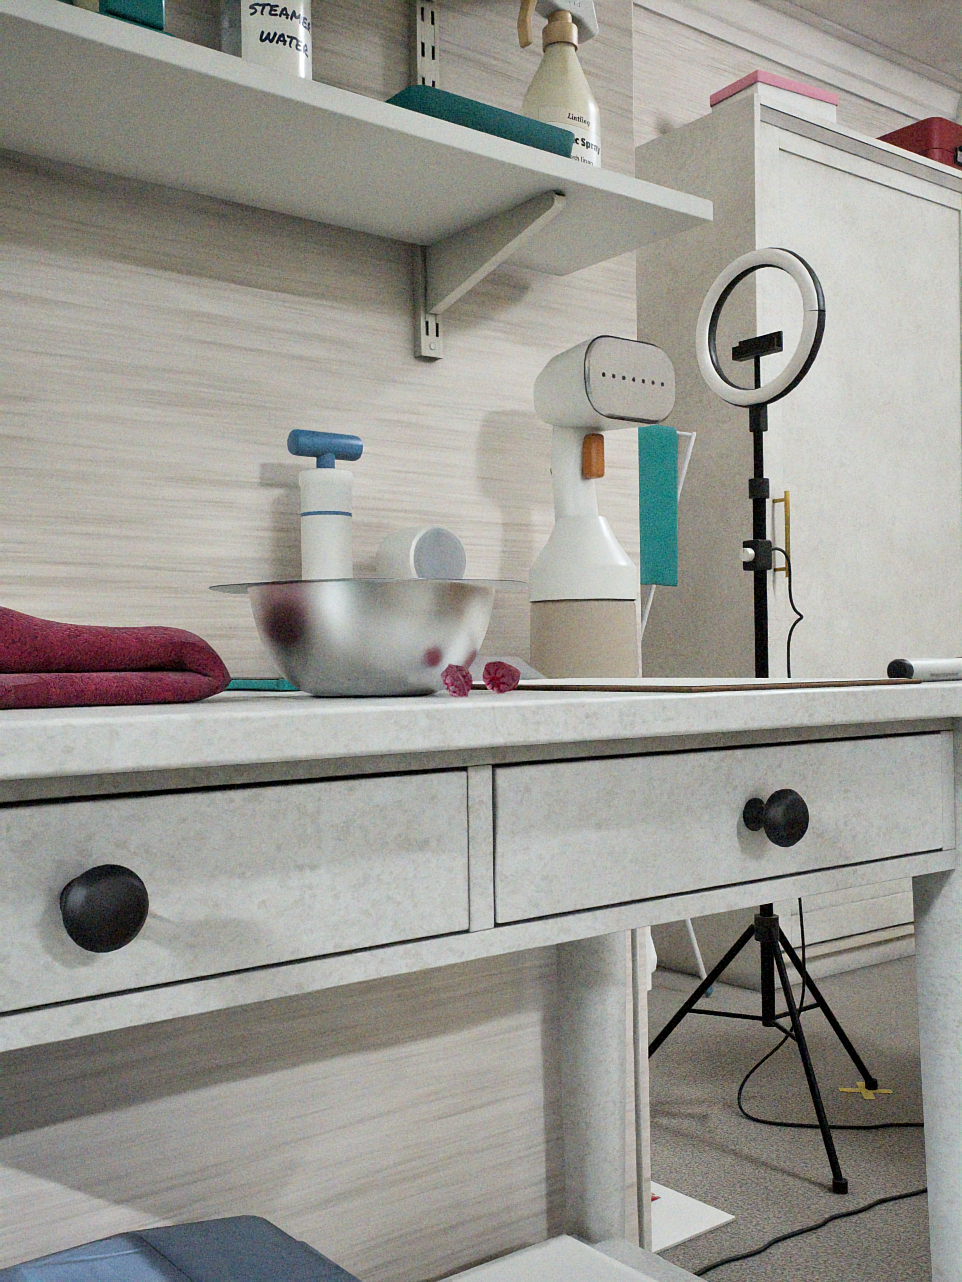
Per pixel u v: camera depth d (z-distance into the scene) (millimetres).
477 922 656
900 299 3343
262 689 965
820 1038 2610
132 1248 882
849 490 3202
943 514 3446
